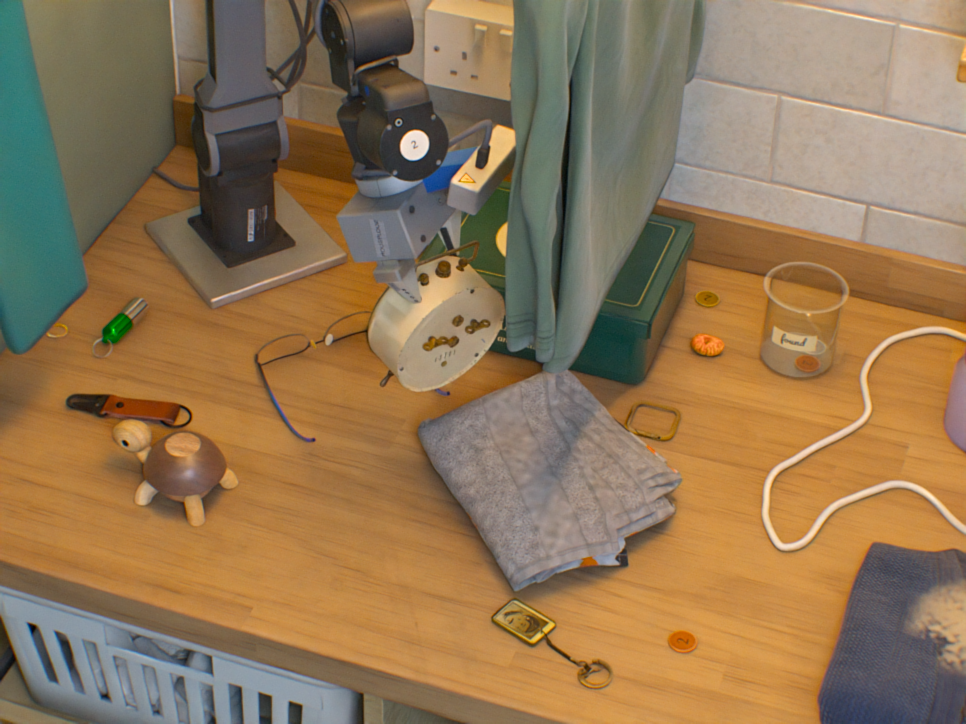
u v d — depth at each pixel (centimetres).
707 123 206.8
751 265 213.2
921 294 208.2
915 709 163.0
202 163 206.6
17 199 175.9
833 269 210.1
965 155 198.9
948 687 164.9
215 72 199.8
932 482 190.1
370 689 173.2
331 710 188.7
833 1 194.0
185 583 178.1
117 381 198.5
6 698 207.1
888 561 178.2
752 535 184.3
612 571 180.5
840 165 204.4
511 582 176.9
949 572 177.8
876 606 172.8
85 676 199.0
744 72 201.9
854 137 202.0
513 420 186.1
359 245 168.7
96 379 198.7
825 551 182.9
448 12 205.4
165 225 216.2
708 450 192.9
